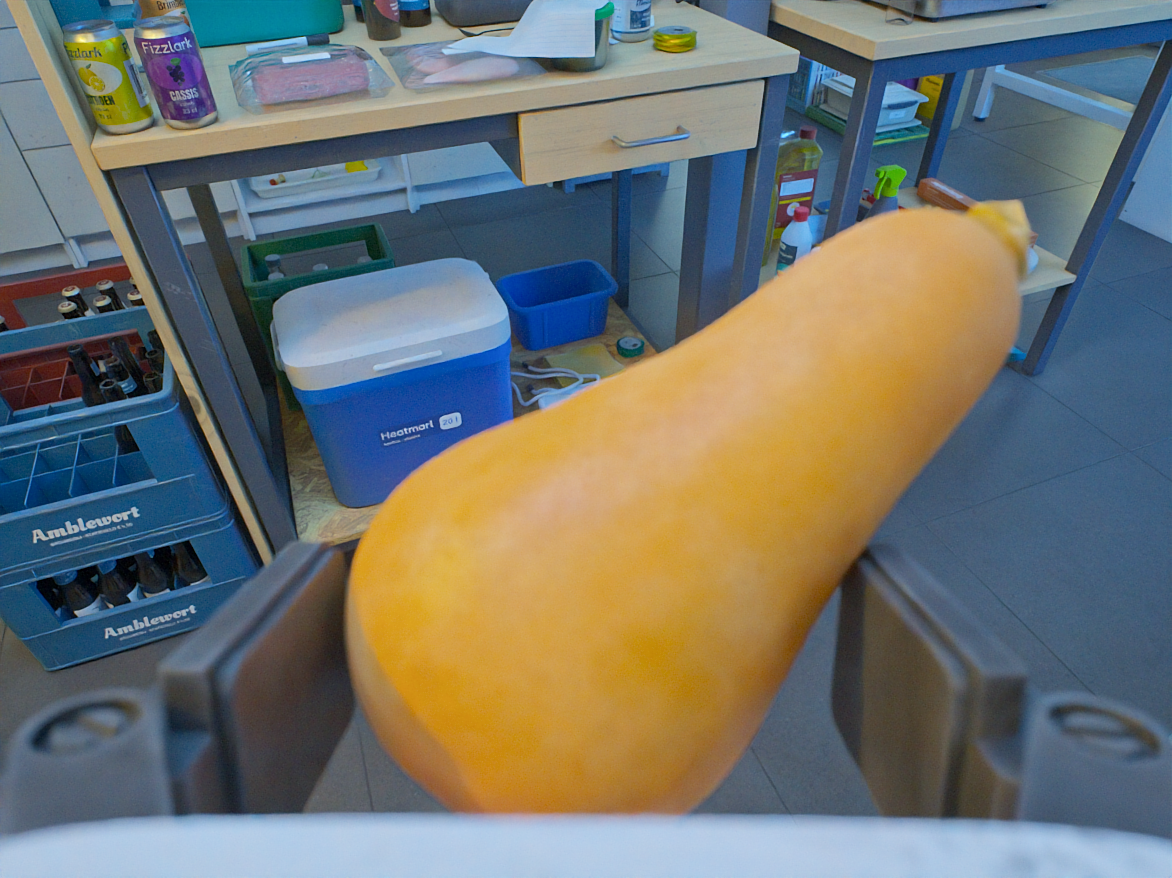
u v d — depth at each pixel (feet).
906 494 5.560
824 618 4.750
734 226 5.443
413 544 0.332
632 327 6.480
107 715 0.251
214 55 3.923
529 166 3.669
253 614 0.301
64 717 0.253
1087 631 4.647
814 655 4.550
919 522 5.349
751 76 3.795
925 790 0.289
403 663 0.314
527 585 0.307
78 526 3.986
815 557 0.336
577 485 0.326
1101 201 5.641
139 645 4.680
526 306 6.448
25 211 7.852
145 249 3.279
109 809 0.206
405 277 4.749
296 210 8.975
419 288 4.642
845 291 0.343
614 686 0.301
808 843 0.165
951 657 0.277
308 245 5.534
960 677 0.268
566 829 0.169
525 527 0.317
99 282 5.099
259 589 0.323
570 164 3.740
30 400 4.725
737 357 0.346
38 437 3.621
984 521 5.346
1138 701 4.291
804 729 4.197
